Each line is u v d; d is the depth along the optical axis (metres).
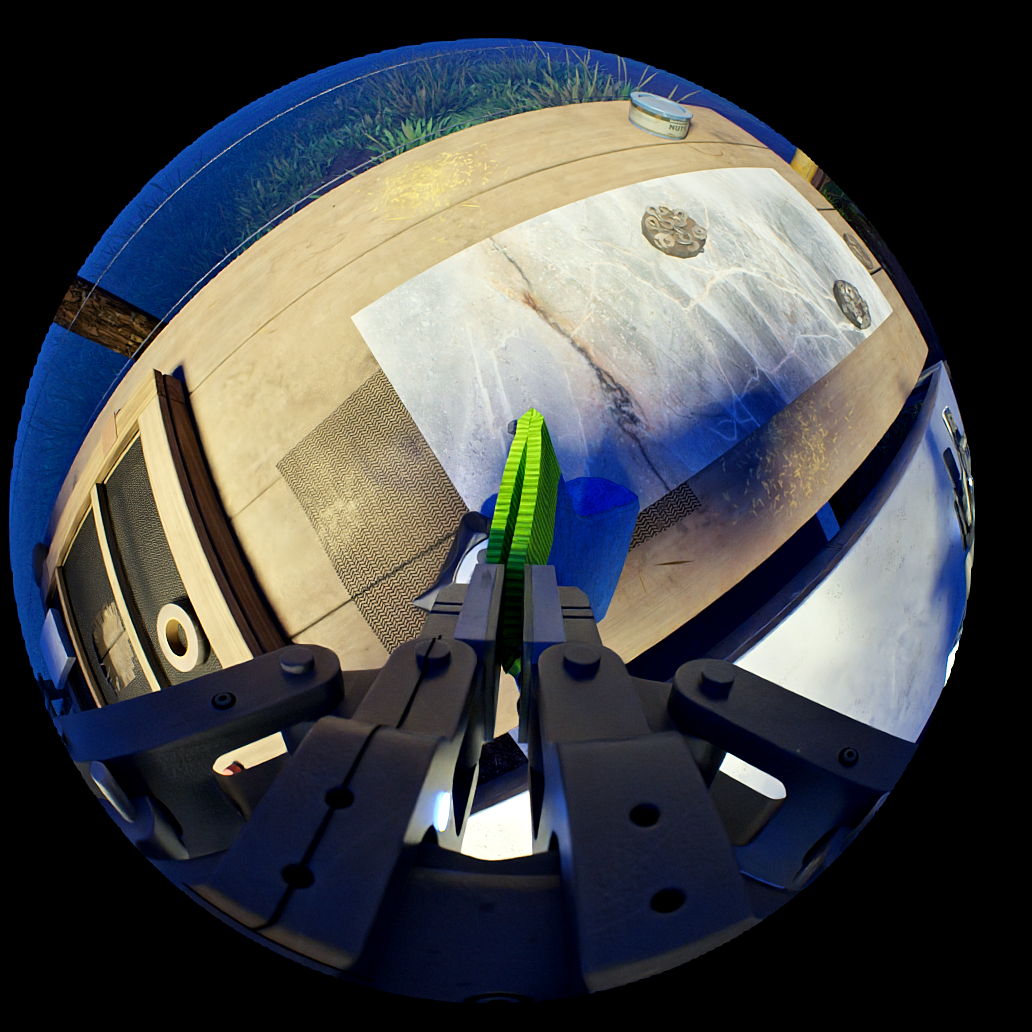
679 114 0.265
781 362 0.308
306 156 1.286
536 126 0.345
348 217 0.356
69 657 0.317
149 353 0.377
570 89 1.094
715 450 0.312
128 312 0.459
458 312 0.336
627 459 0.318
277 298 0.358
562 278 0.330
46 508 1.373
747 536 0.309
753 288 0.313
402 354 0.338
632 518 0.280
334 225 0.357
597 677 0.051
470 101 1.163
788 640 0.264
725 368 0.314
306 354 0.350
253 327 0.359
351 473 0.339
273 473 0.347
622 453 0.319
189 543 0.293
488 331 0.333
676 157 0.328
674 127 0.298
